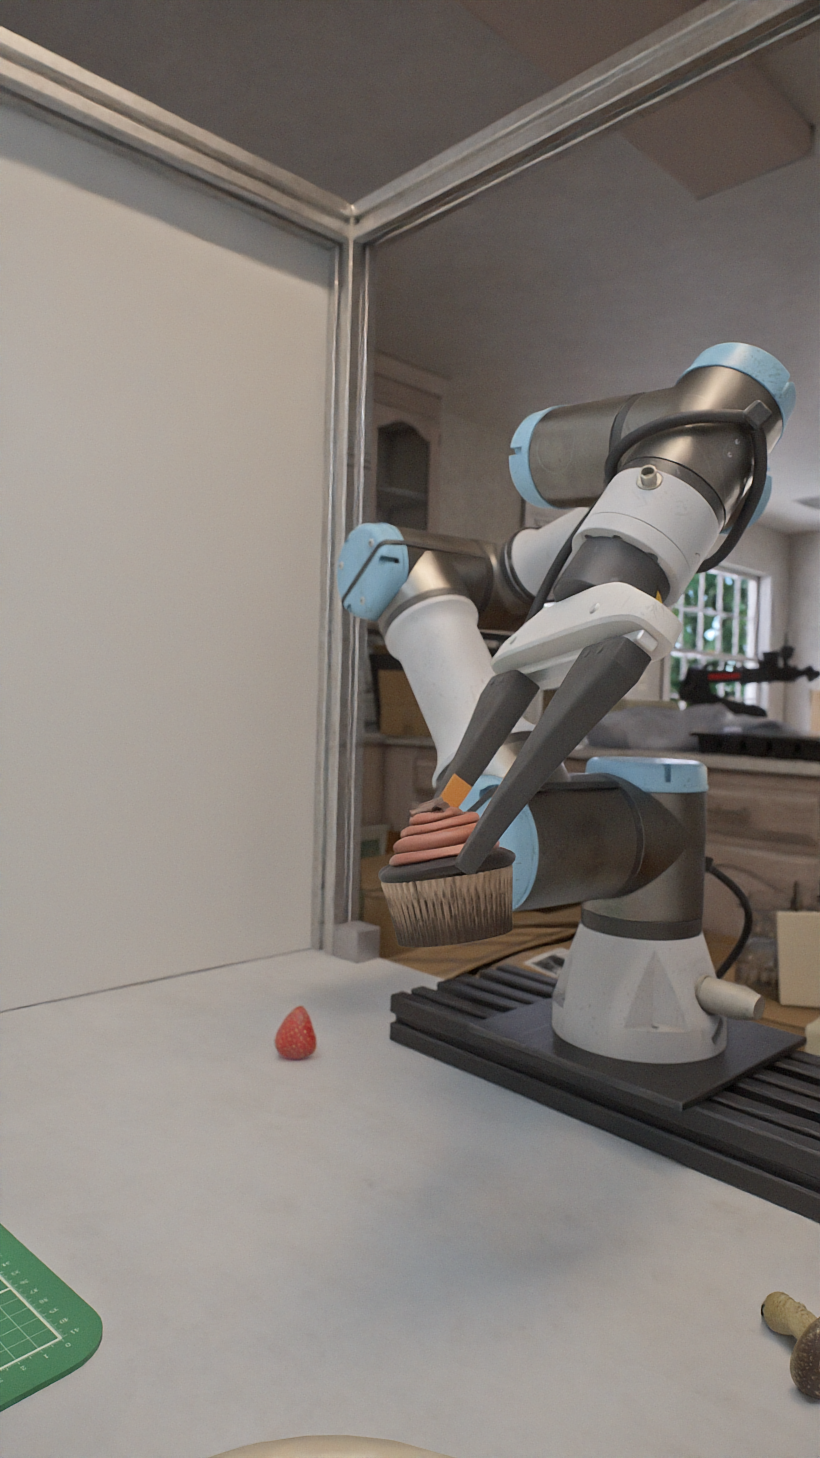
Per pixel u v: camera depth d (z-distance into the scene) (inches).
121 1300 17.54
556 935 75.71
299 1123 25.04
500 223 106.77
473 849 15.78
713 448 18.46
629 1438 14.58
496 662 20.59
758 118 81.82
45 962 34.08
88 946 35.20
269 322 39.94
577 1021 26.30
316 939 42.14
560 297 125.71
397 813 134.44
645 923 25.97
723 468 18.49
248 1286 18.06
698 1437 14.64
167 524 36.92
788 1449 14.45
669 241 109.79
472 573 29.10
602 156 93.19
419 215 39.13
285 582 40.93
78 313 34.19
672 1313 17.62
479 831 15.81
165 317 36.59
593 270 117.65
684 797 26.01
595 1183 22.33
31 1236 19.51
